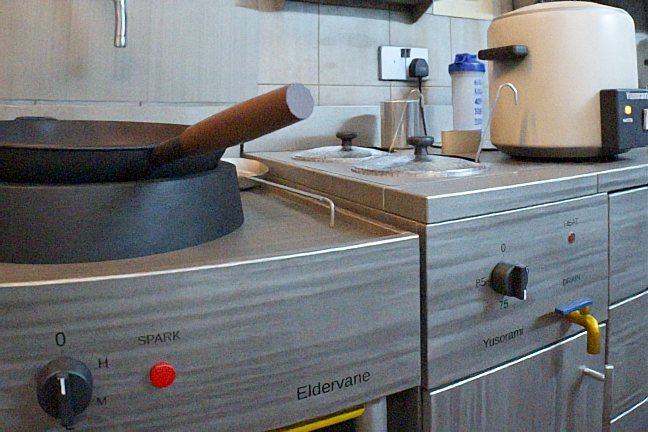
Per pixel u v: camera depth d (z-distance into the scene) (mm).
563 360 620
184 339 394
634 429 692
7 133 668
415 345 507
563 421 612
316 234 575
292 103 392
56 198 440
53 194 440
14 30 909
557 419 607
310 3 1247
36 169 450
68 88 953
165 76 1055
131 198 475
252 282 429
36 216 431
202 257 475
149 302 384
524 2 1559
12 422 317
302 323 448
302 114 397
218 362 406
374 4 1341
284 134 1158
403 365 497
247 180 874
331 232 585
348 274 477
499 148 884
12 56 904
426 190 571
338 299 469
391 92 1342
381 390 481
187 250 498
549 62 801
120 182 484
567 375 622
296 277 450
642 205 732
